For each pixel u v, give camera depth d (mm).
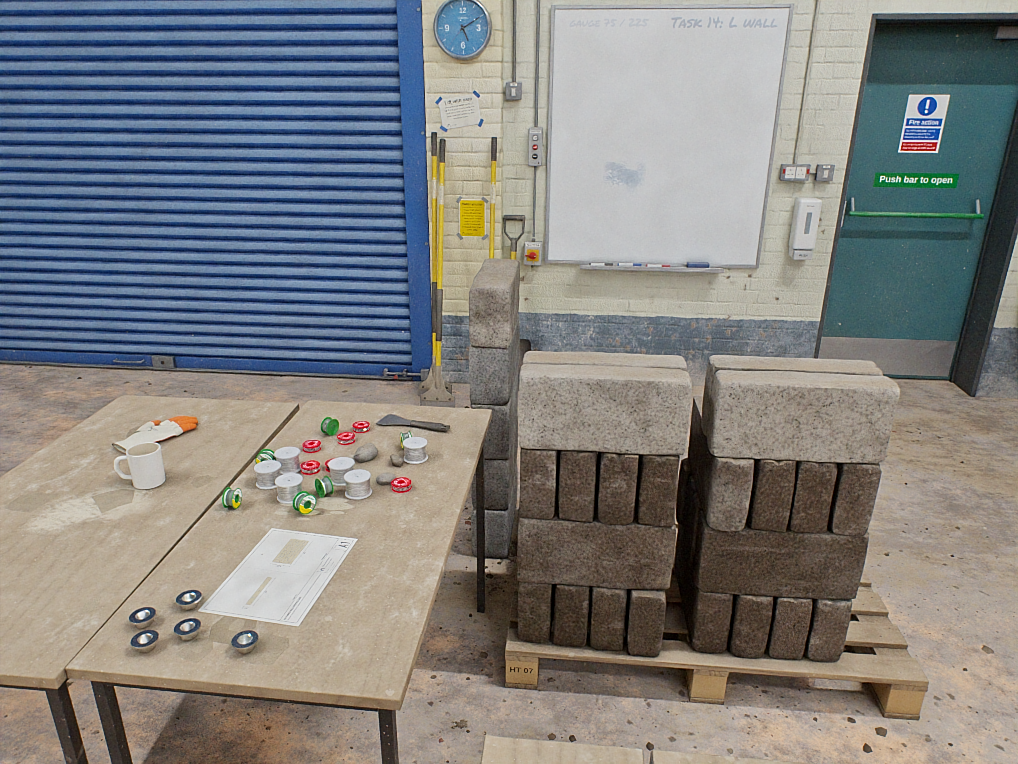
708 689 2187
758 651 2163
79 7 4003
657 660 2169
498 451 2697
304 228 4346
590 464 1990
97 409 4177
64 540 1667
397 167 4147
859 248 4378
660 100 3942
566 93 3977
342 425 2231
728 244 4182
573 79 3948
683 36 3820
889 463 3609
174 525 1725
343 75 4013
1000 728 2125
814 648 2148
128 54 4068
